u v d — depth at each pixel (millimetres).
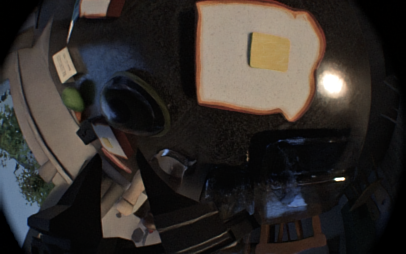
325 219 1129
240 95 103
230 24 67
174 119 175
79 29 98
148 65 132
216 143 179
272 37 61
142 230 325
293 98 86
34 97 231
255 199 252
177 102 156
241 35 70
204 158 209
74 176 422
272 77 83
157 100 144
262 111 105
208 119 158
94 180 68
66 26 85
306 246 272
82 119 269
